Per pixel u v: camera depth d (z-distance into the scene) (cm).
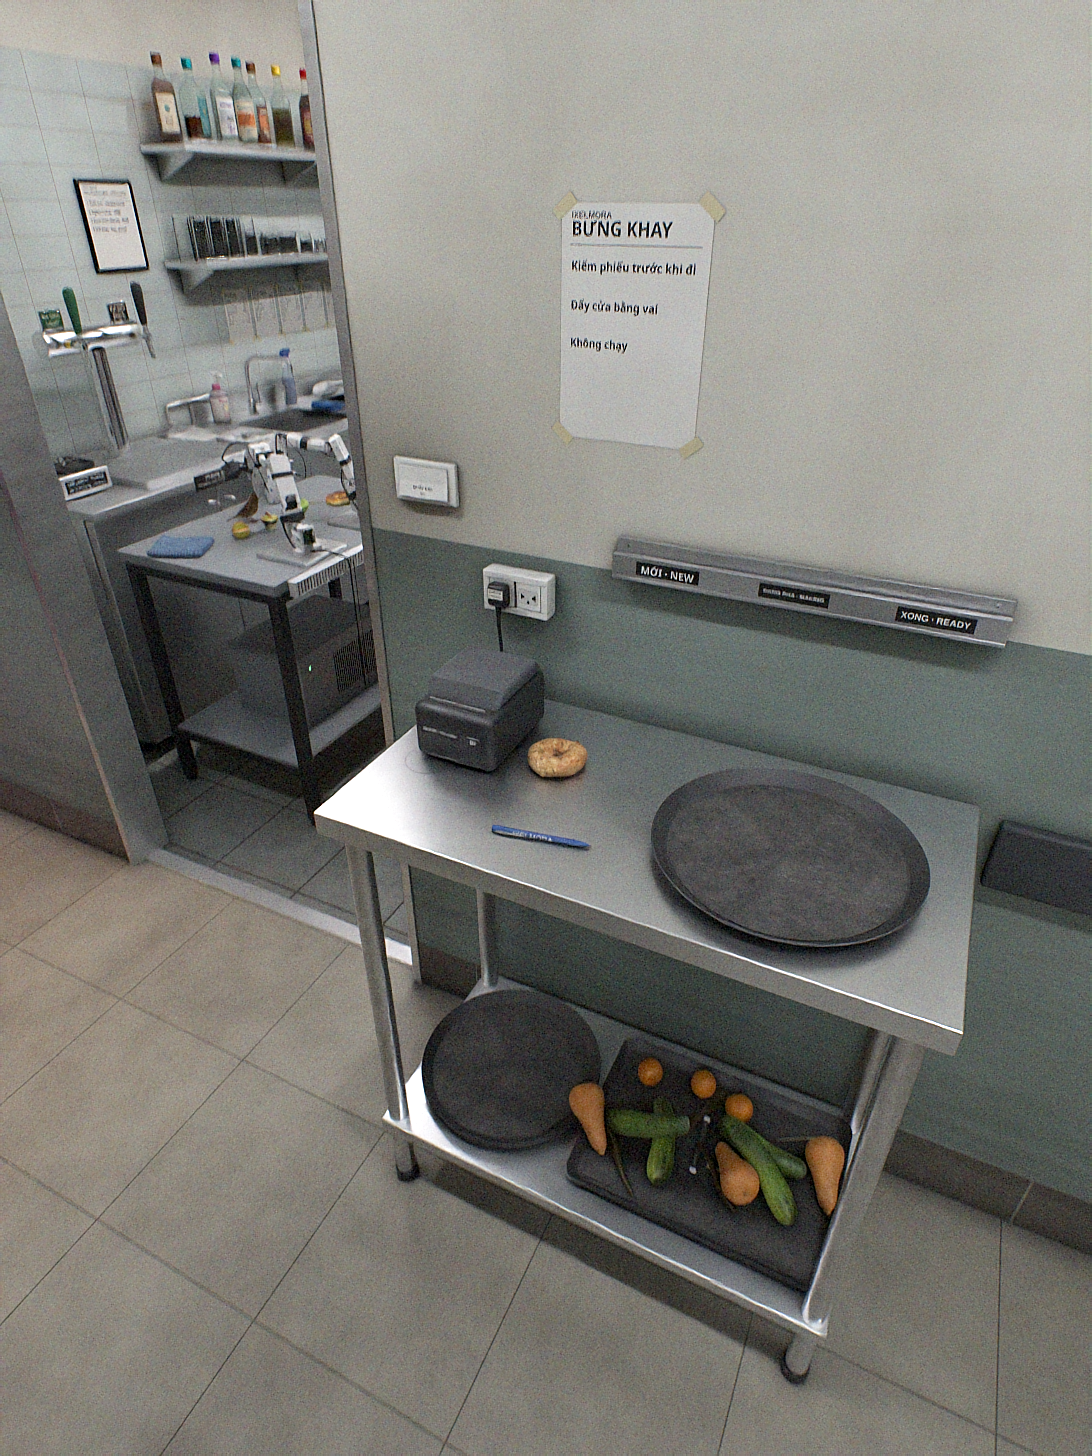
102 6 280.6
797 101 95.2
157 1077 191.1
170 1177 171.5
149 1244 160.5
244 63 334.4
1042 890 125.6
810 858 112.0
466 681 128.4
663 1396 140.4
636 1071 168.8
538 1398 140.1
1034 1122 149.9
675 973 172.1
